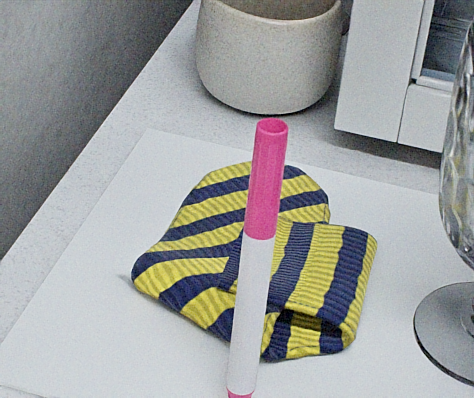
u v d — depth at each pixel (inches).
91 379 21.40
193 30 32.09
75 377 21.41
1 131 26.67
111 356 21.91
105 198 25.69
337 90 30.24
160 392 21.29
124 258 24.15
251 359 20.55
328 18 27.71
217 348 22.31
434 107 26.60
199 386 21.49
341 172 27.37
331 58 28.43
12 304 22.93
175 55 30.96
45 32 27.82
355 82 26.80
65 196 25.78
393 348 22.71
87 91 31.64
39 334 22.21
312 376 21.93
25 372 21.41
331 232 24.23
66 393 21.08
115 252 24.28
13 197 28.29
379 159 27.92
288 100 28.32
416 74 26.46
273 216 18.91
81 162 26.83
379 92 26.76
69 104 30.53
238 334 20.27
